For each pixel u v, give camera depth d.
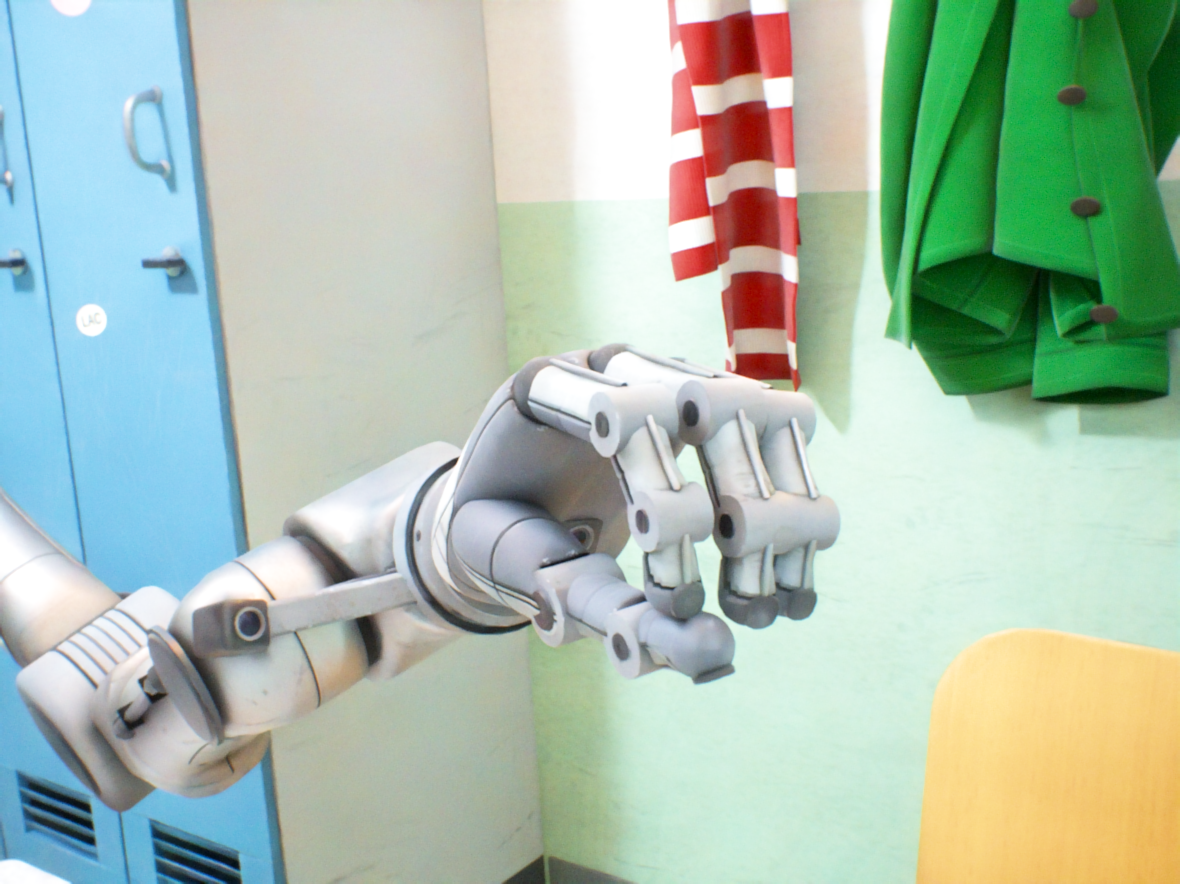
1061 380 1.432
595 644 1.954
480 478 0.416
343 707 1.734
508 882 2.029
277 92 1.579
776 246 1.640
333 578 0.518
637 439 0.344
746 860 1.873
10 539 0.865
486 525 0.409
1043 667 0.791
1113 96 1.314
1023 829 0.793
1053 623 1.554
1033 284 1.458
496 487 0.414
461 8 1.813
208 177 1.512
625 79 1.742
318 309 1.653
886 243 1.505
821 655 1.740
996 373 1.487
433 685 1.866
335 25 1.641
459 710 1.912
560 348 1.886
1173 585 1.468
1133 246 1.329
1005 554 1.571
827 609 1.722
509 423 0.395
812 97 1.599
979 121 1.374
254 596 0.481
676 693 1.887
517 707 2.015
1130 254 1.330
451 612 0.483
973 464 1.572
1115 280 1.336
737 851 1.879
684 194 1.574
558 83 1.803
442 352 1.832
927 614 1.643
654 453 0.343
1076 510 1.513
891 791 1.720
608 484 0.433
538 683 2.033
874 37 1.542
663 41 1.699
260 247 1.576
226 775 0.708
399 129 1.739
